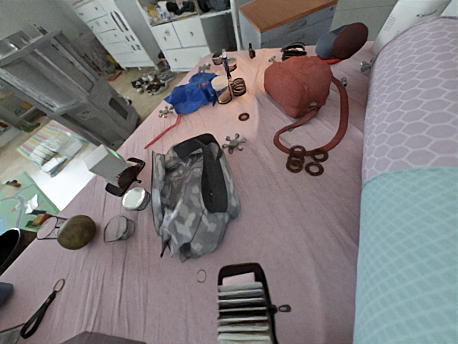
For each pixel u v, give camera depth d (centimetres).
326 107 41.9
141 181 45.4
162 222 32.8
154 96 195.6
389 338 13.7
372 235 19.1
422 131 19.7
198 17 139.2
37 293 35.7
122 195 44.4
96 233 40.2
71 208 47.6
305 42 87.8
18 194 158.1
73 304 32.1
